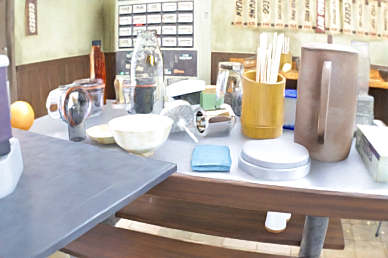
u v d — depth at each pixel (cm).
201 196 52.6
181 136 72.8
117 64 239.8
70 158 50.4
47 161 48.8
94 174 44.7
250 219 95.9
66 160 49.5
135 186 41.5
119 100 101.0
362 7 209.6
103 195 38.8
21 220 31.7
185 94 88.9
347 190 46.7
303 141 59.5
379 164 48.1
